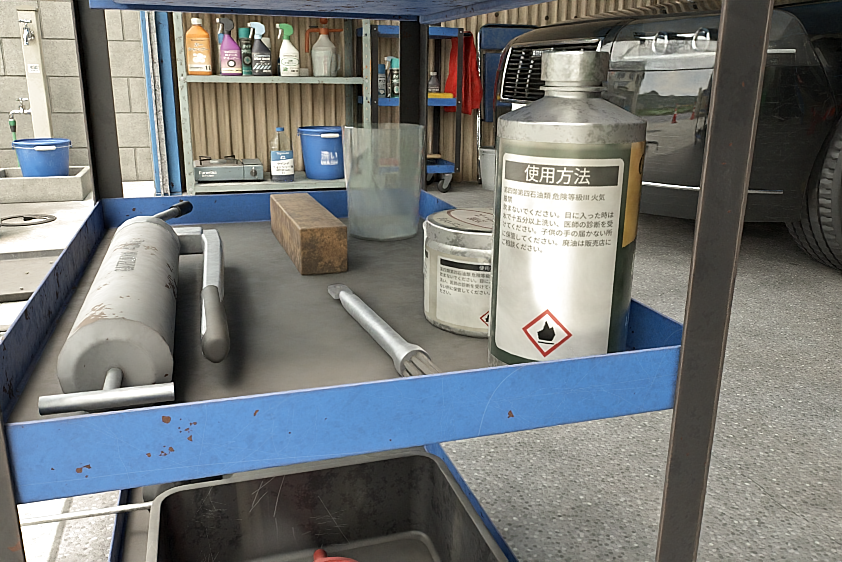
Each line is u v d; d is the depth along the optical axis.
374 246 0.778
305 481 0.755
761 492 1.116
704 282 0.393
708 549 0.979
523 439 1.267
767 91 2.019
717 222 0.385
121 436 0.321
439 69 4.017
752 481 1.146
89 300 0.425
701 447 0.426
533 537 0.999
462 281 0.504
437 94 3.732
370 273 0.673
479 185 4.152
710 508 1.072
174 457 0.331
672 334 0.449
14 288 2.078
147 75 3.500
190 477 0.336
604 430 1.303
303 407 0.344
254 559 0.754
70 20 3.790
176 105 3.691
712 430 0.425
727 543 0.992
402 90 0.914
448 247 0.507
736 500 1.093
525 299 0.408
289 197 0.811
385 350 0.473
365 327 0.509
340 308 0.572
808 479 1.154
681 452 0.422
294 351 0.483
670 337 0.452
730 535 1.010
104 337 0.369
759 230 3.038
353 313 0.537
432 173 4.116
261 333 0.515
